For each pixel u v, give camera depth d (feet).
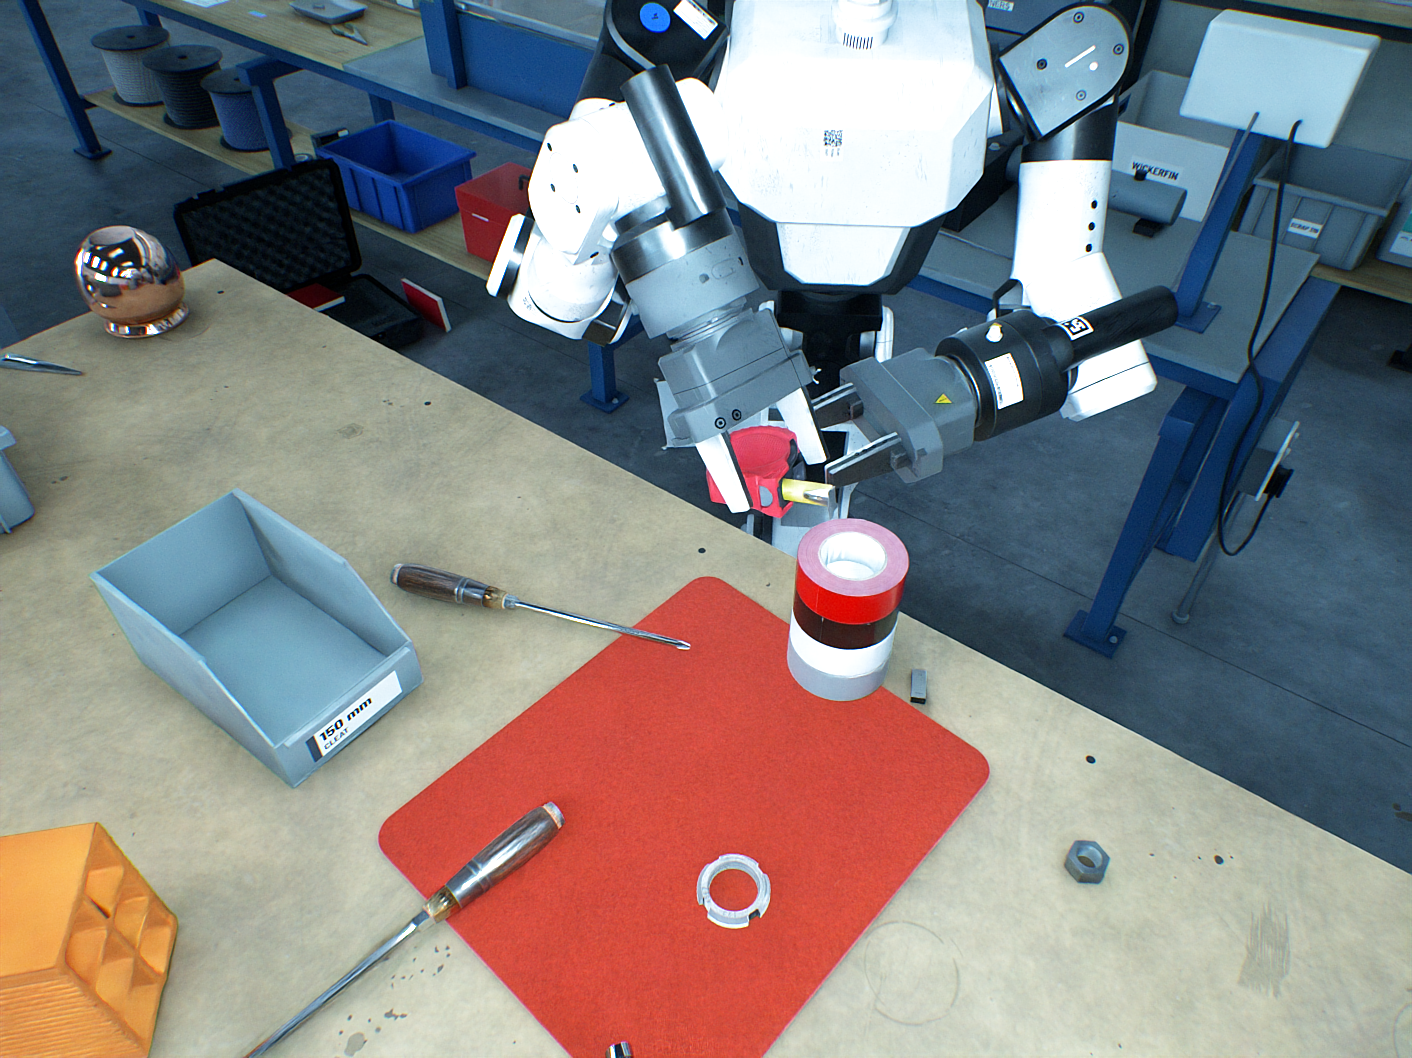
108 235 4.502
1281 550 8.032
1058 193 3.360
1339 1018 2.529
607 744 3.064
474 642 3.369
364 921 2.678
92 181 12.536
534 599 3.511
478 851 2.808
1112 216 6.824
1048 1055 2.455
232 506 3.314
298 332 4.713
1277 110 5.017
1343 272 9.893
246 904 2.711
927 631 3.421
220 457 4.053
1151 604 7.601
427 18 8.268
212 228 9.363
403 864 2.779
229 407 4.291
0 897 2.199
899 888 2.750
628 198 2.225
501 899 2.708
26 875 2.234
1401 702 6.971
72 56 15.557
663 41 3.231
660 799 2.929
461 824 2.867
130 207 12.061
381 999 2.535
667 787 2.958
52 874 2.236
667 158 2.140
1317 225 9.845
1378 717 6.878
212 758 3.038
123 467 4.002
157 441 4.122
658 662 3.295
